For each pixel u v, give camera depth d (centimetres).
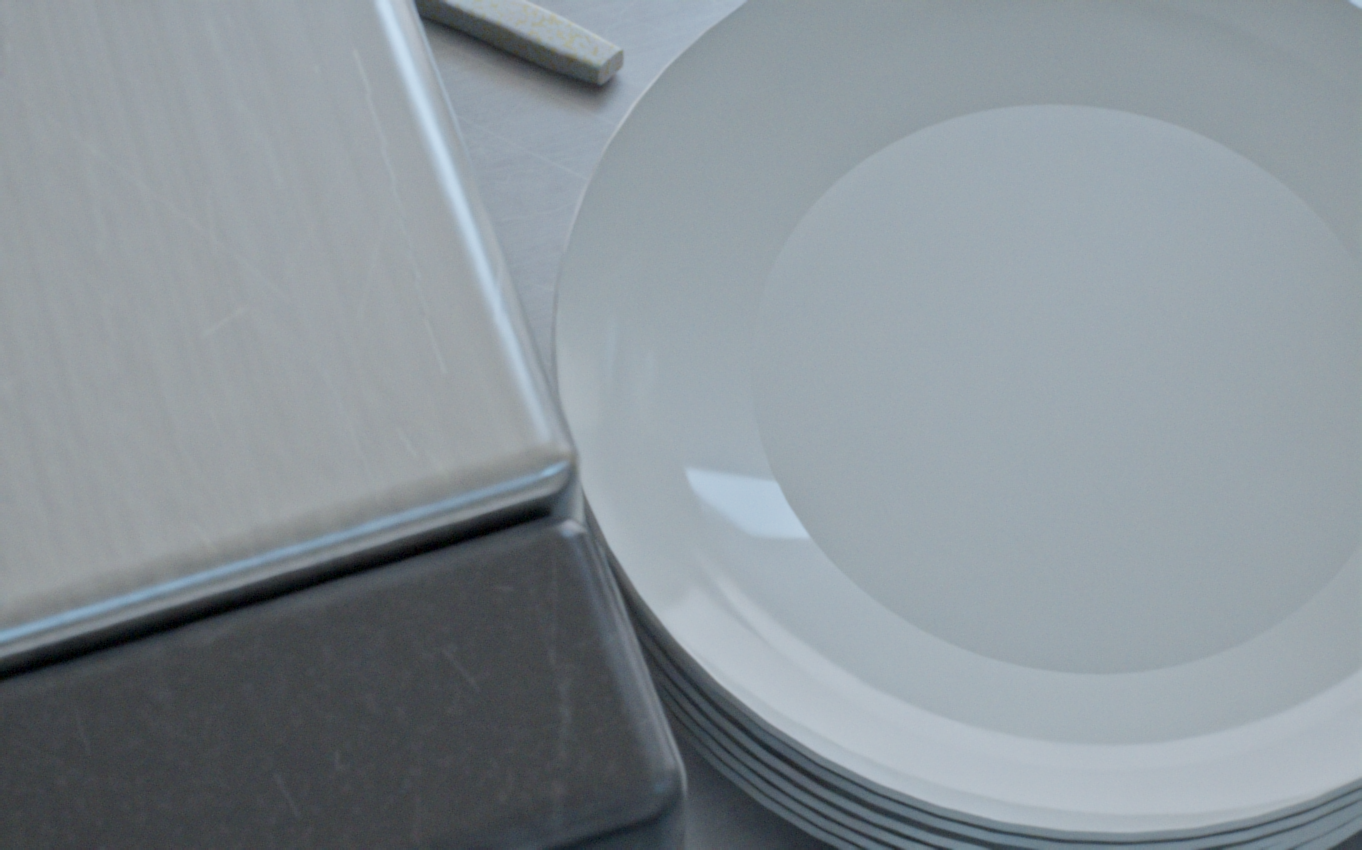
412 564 26.7
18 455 26.9
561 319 53.2
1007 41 57.4
